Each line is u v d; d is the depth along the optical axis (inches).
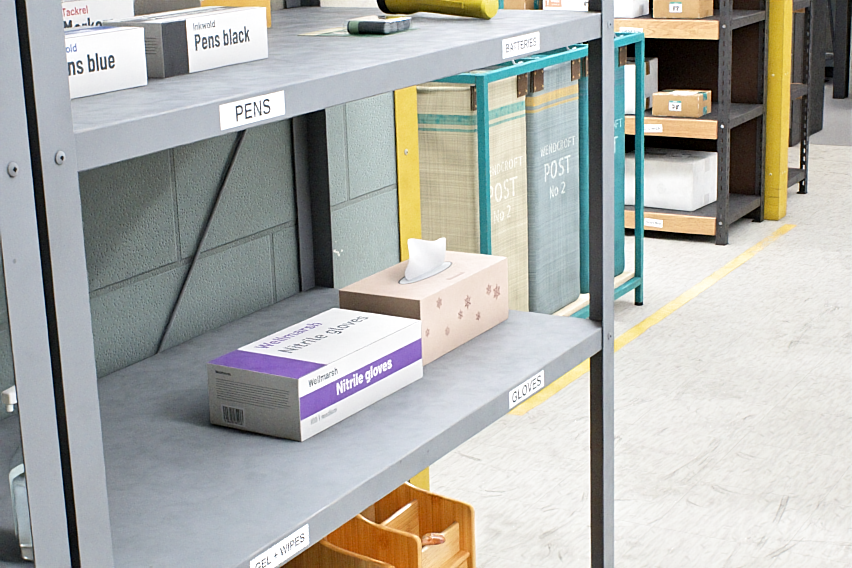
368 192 92.38
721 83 236.55
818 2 332.35
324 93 54.01
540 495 147.84
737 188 259.65
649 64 251.00
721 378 179.85
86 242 71.35
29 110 41.89
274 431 64.14
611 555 81.99
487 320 78.01
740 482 149.35
